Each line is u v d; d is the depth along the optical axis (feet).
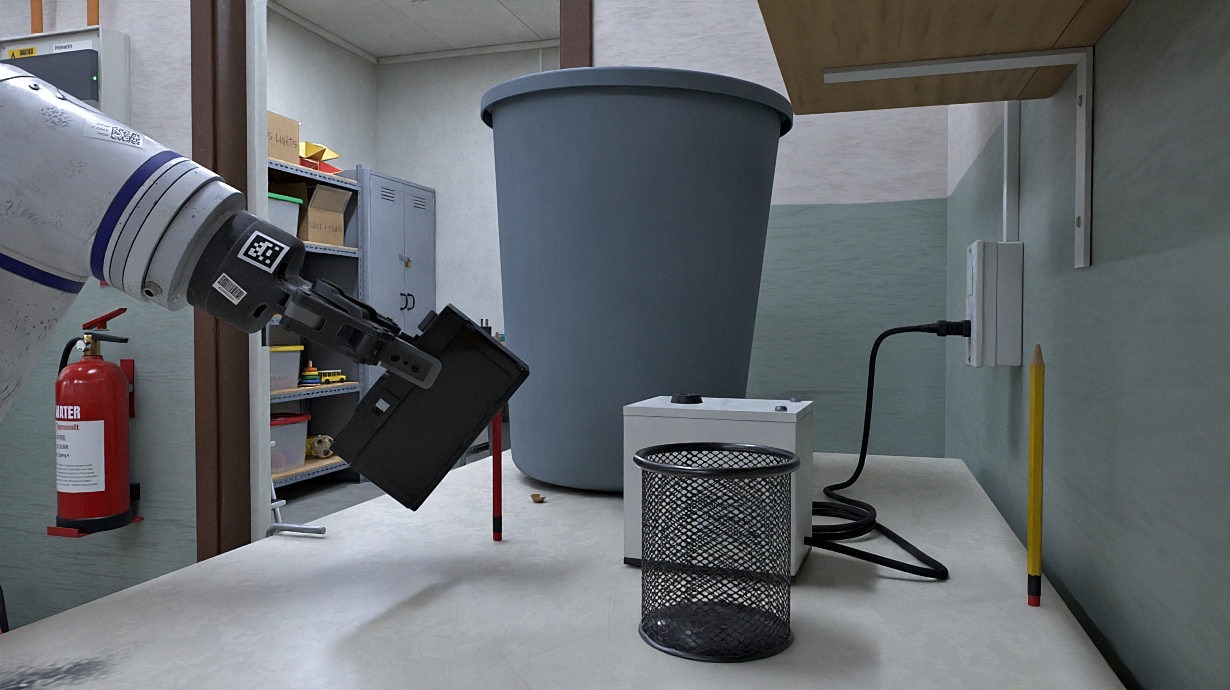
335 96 16.952
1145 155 1.429
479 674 1.338
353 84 17.546
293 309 1.703
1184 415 1.247
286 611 1.626
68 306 1.830
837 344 4.992
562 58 5.458
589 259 2.592
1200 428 1.188
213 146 6.272
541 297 2.692
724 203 2.634
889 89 2.082
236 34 6.447
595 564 1.942
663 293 2.593
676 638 1.453
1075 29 1.650
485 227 17.658
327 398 15.866
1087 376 1.787
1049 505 2.136
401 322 16.659
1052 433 2.109
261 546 2.094
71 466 6.072
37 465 6.906
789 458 1.521
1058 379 2.050
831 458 3.438
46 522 6.892
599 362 2.622
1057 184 2.077
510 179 2.763
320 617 1.594
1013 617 1.595
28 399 6.918
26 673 1.337
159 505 6.537
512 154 2.738
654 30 5.275
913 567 1.816
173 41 6.389
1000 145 2.947
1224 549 1.105
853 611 1.628
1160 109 1.358
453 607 1.650
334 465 14.752
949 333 2.646
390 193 17.993
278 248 1.816
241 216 1.827
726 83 2.526
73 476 6.073
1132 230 1.496
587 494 2.724
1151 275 1.395
